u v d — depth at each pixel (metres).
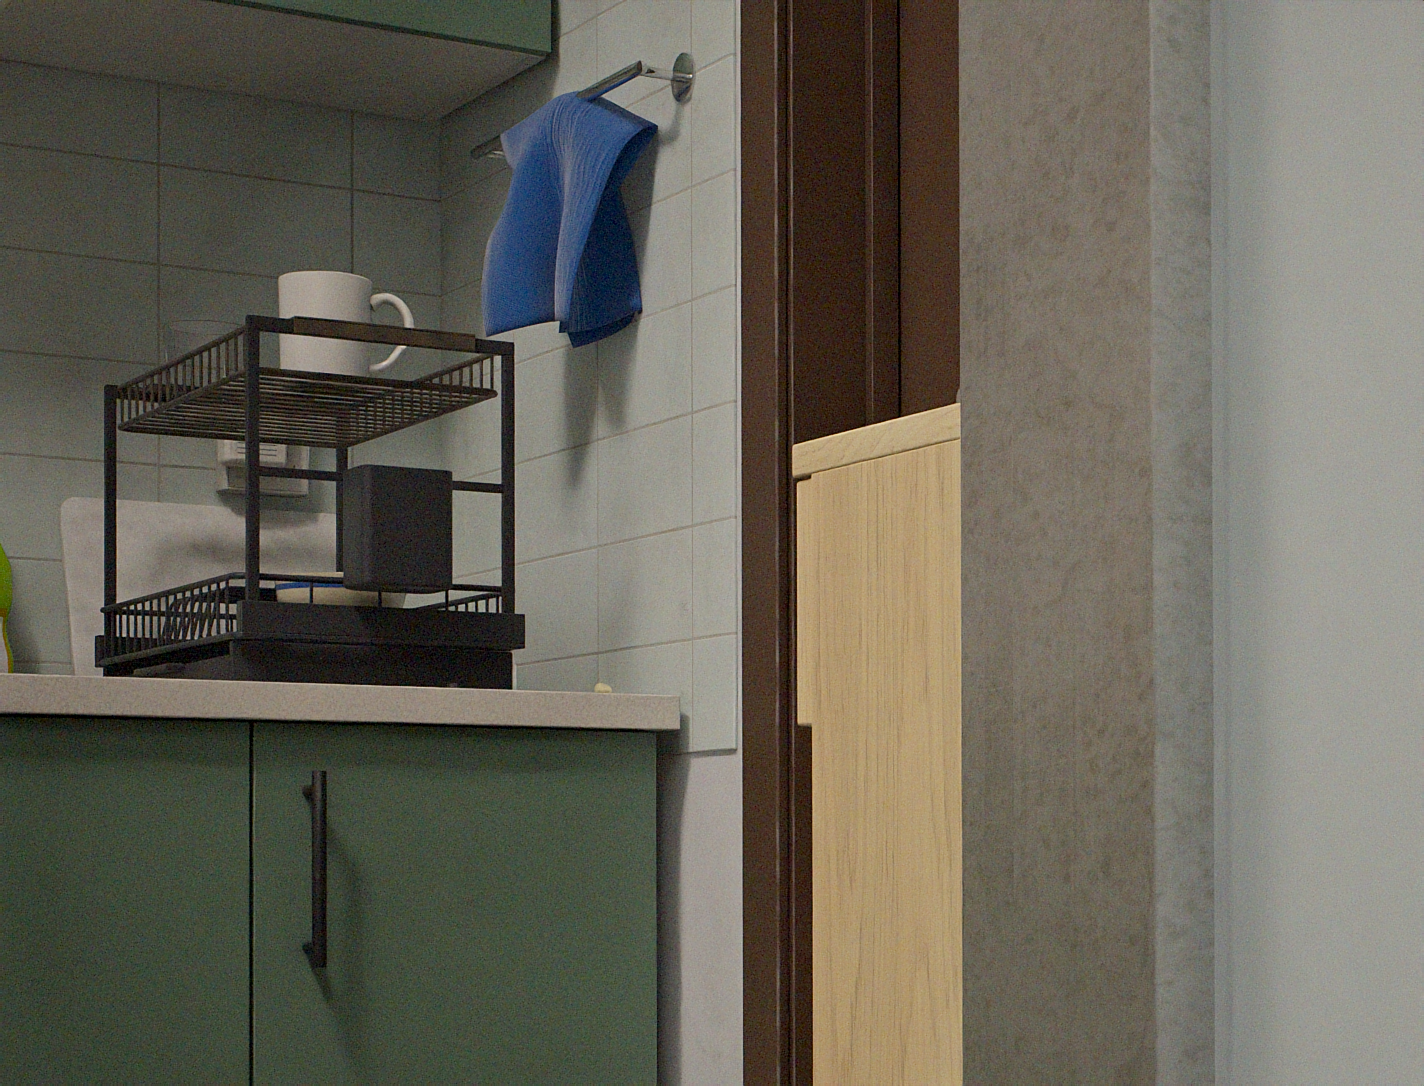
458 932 2.490
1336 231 0.901
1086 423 0.972
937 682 1.294
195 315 2.949
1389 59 0.881
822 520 1.381
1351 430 0.895
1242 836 0.940
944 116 2.447
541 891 2.534
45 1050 2.295
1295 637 0.917
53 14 2.692
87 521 2.867
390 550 2.433
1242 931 0.940
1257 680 0.934
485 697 2.490
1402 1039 0.874
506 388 2.554
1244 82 0.940
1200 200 0.953
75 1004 2.308
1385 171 0.882
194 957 2.362
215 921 2.372
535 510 2.889
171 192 2.937
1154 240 0.942
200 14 2.694
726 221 2.550
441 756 2.484
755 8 2.488
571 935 2.549
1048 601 0.990
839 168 2.485
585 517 2.791
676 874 2.635
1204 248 0.953
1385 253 0.882
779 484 2.455
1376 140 0.886
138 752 2.339
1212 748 0.953
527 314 2.684
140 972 2.338
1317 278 0.909
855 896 1.354
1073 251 0.979
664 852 2.656
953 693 1.283
